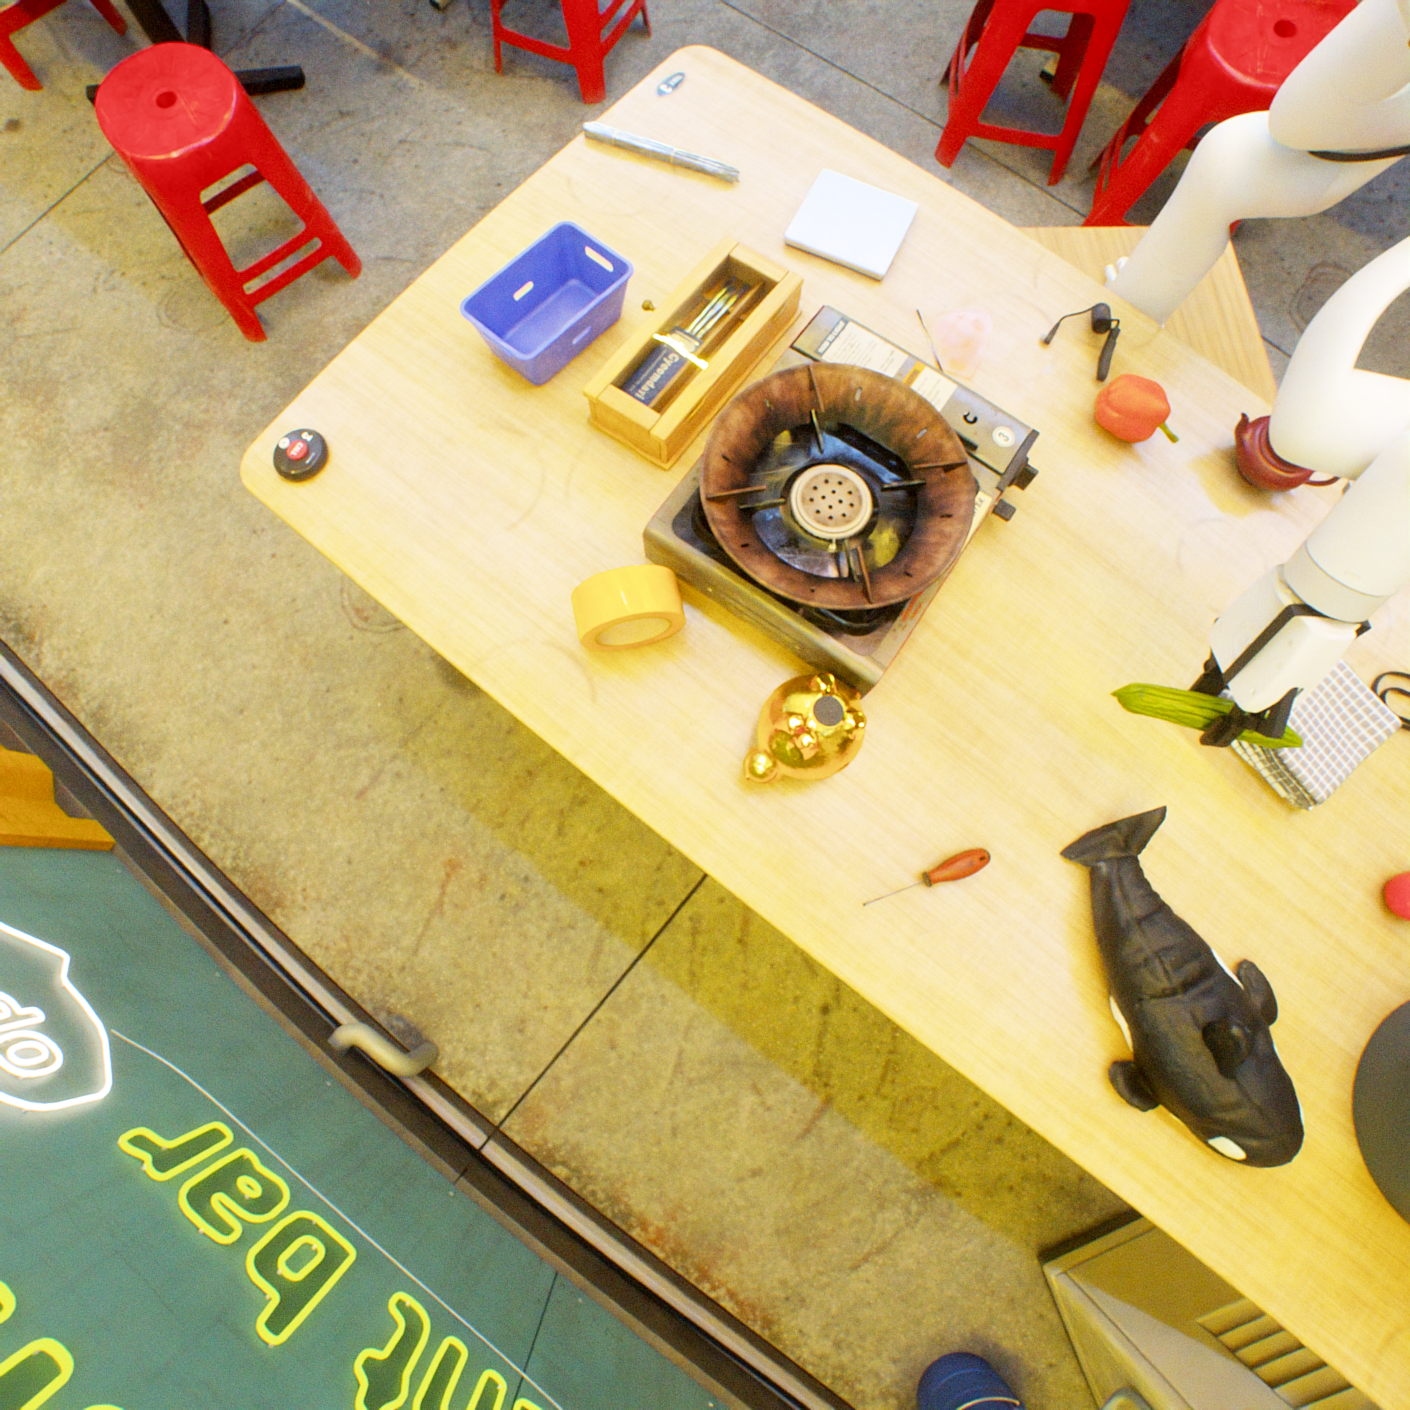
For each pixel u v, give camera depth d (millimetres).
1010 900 824
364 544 901
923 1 1987
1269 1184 765
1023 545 894
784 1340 1407
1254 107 1403
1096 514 901
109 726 1634
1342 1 1403
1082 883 826
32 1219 650
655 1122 1487
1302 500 905
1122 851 796
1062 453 915
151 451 1753
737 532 763
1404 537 488
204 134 1371
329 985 1513
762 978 1535
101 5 1930
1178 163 1883
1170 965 727
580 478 912
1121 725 856
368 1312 838
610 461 915
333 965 1543
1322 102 665
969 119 1747
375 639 1661
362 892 1568
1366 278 502
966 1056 796
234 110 1385
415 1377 799
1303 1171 767
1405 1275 749
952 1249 1435
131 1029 968
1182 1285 1165
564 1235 1349
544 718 862
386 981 1537
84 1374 579
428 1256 1009
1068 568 889
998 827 838
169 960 1181
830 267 964
